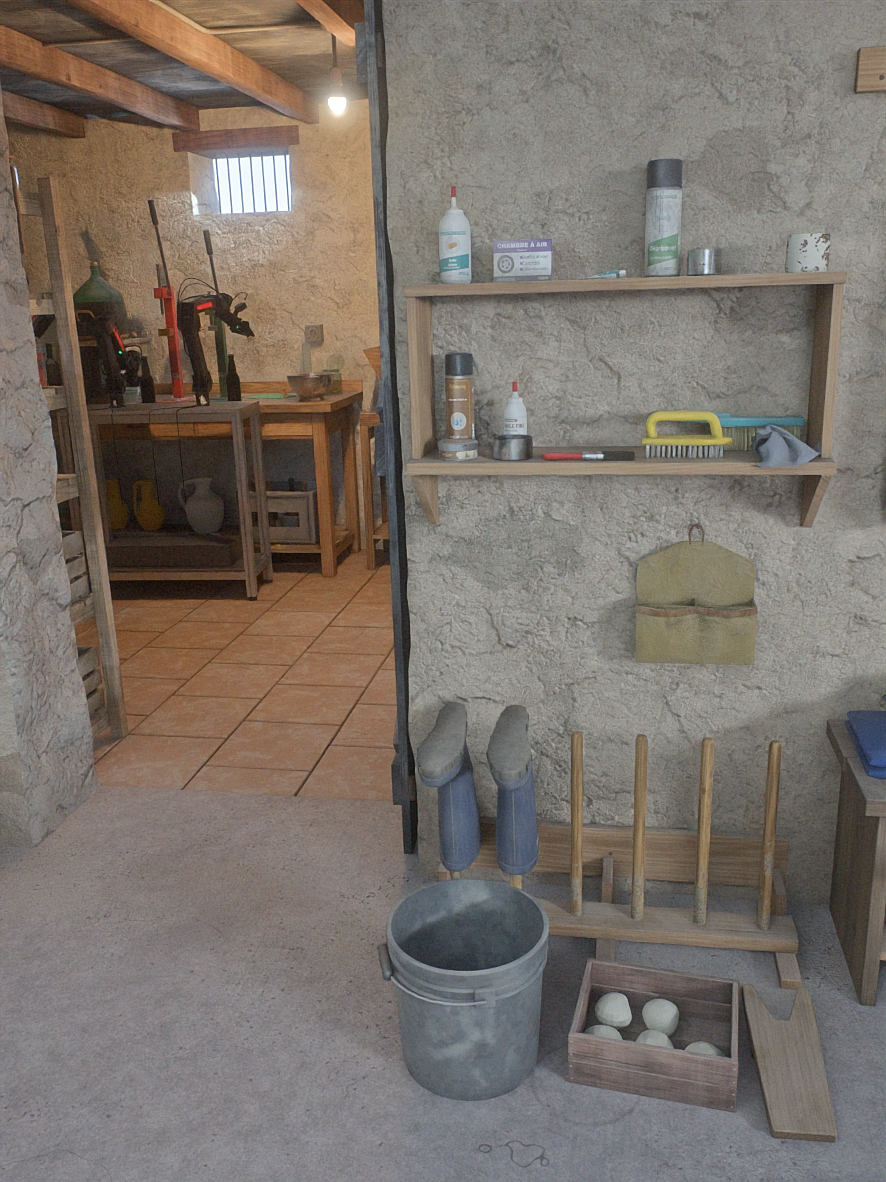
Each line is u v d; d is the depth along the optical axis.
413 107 1.934
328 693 3.545
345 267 5.142
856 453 1.966
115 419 4.469
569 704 2.219
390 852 2.520
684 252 1.916
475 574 2.179
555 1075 1.788
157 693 3.594
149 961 2.132
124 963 2.128
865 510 1.995
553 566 2.134
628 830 2.254
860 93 1.800
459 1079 1.720
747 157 1.860
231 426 4.881
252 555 4.601
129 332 5.433
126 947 2.180
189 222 5.214
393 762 2.443
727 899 2.283
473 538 2.151
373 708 3.402
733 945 2.073
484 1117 1.701
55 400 2.882
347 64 4.231
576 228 1.944
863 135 1.816
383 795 2.809
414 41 1.897
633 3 1.821
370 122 2.022
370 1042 1.880
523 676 2.224
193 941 2.194
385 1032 1.905
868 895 1.885
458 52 1.892
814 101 1.814
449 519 2.149
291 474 5.506
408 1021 1.747
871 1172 1.573
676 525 2.074
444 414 2.091
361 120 4.934
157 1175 1.608
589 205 1.931
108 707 3.206
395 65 1.918
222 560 4.678
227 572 4.628
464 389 1.982
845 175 1.841
